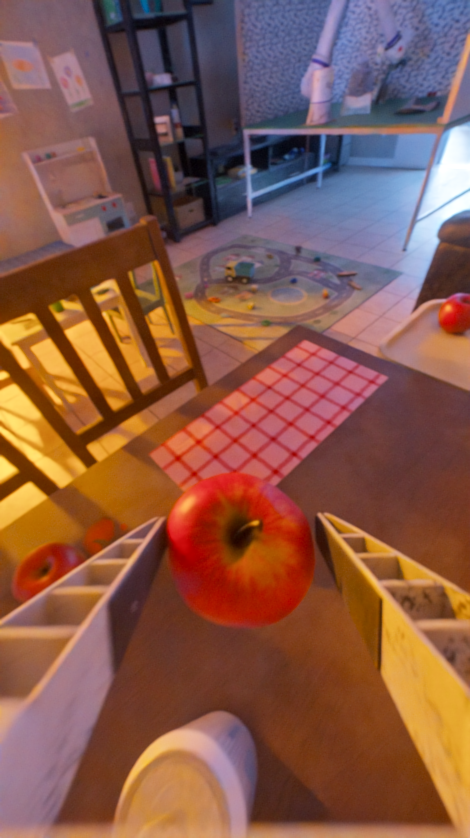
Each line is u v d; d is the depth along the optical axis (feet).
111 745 0.916
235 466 1.501
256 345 6.247
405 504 1.287
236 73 10.560
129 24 7.134
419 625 0.211
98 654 0.234
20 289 1.837
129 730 0.933
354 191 12.193
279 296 7.435
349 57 10.028
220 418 1.720
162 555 0.421
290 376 1.879
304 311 6.874
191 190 11.317
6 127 7.671
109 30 7.678
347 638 1.017
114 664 0.258
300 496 1.363
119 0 6.961
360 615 0.285
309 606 1.088
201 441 1.627
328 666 0.977
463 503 1.263
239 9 7.981
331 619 1.056
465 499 1.273
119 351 2.405
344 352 1.976
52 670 0.183
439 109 7.530
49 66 7.639
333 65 10.441
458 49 8.318
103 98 8.601
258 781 0.838
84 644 0.214
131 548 0.370
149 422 5.199
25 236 8.983
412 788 0.802
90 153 8.958
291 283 7.794
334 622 1.050
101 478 1.548
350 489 1.358
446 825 0.759
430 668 0.186
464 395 1.633
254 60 8.911
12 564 1.310
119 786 0.861
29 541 1.370
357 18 9.400
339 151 13.751
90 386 2.384
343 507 1.309
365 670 0.961
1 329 4.602
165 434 1.692
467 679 0.212
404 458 1.429
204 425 1.699
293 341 2.114
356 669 0.965
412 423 1.553
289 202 12.228
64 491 1.522
